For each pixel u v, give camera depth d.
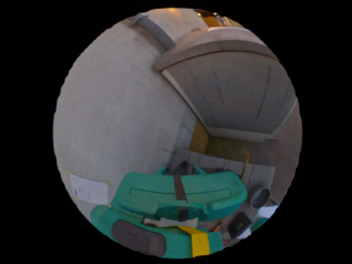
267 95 0.235
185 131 0.709
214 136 1.257
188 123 0.734
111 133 0.270
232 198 0.064
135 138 0.365
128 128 0.331
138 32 0.195
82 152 0.163
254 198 0.202
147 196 0.088
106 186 0.234
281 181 0.336
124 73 0.260
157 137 0.475
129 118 0.329
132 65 0.275
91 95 0.173
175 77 0.417
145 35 0.241
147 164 0.433
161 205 0.070
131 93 0.314
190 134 0.787
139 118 0.370
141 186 0.101
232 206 0.057
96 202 0.160
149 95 0.393
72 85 0.078
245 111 0.459
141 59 0.299
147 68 0.344
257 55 0.105
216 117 0.705
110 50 0.152
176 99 0.567
